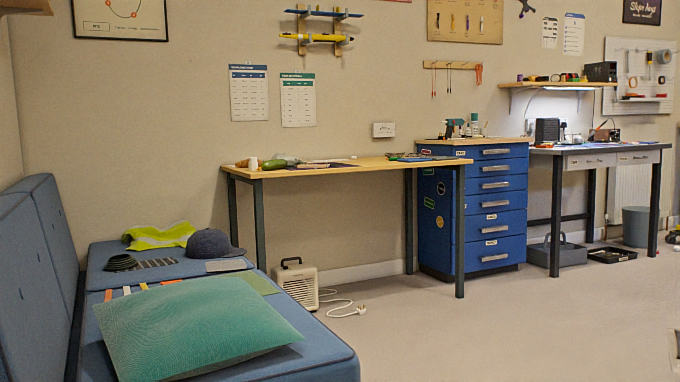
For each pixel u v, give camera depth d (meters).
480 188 2.990
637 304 2.613
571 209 3.865
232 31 2.657
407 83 3.136
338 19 2.847
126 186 2.523
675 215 4.414
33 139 2.334
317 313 2.608
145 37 2.480
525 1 3.447
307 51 2.841
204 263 2.002
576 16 3.666
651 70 4.040
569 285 2.940
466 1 3.237
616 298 2.708
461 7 3.226
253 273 1.842
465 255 2.999
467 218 2.974
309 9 2.677
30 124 2.323
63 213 2.307
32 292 1.208
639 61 3.969
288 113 2.831
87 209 2.461
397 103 3.122
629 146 3.164
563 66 3.667
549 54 3.598
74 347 1.586
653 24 4.008
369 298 2.812
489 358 2.063
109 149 2.473
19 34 2.267
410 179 3.143
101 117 2.442
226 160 2.718
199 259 2.064
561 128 3.689
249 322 1.154
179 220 2.650
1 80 1.975
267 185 2.830
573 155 3.009
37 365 1.069
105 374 1.110
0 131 1.864
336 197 3.018
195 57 2.593
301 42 2.790
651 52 3.966
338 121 2.969
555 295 2.780
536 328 2.347
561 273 3.173
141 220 2.571
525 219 3.169
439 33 3.179
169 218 2.627
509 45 3.439
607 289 2.854
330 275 3.043
